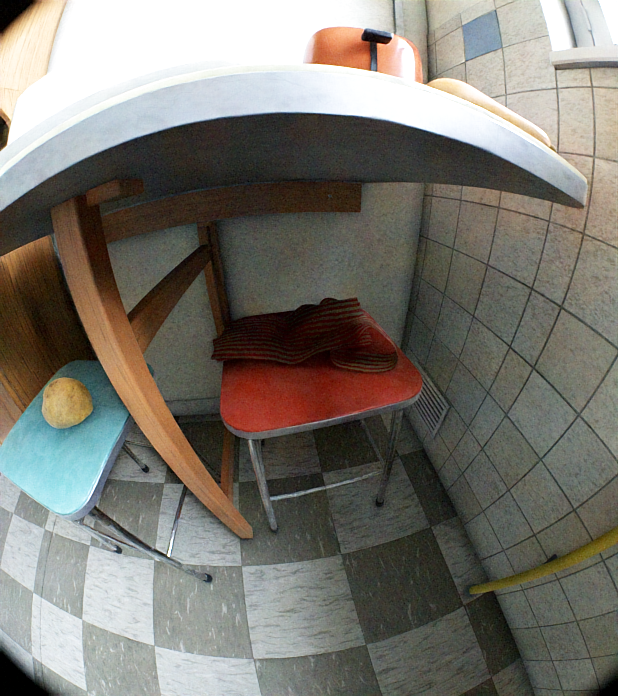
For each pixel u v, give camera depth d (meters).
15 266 0.263
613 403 0.179
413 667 0.199
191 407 0.813
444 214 0.520
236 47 0.282
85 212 0.112
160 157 0.088
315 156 0.156
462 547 0.449
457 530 0.493
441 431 0.636
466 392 0.528
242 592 0.372
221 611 0.319
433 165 0.146
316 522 0.547
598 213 0.168
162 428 0.227
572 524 0.200
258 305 0.676
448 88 0.106
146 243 0.507
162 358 0.697
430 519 0.534
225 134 0.076
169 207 0.461
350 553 0.474
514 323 0.374
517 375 0.373
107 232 0.440
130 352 0.185
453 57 0.273
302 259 0.631
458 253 0.502
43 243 0.352
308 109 0.060
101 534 0.281
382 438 0.779
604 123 0.092
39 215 0.091
